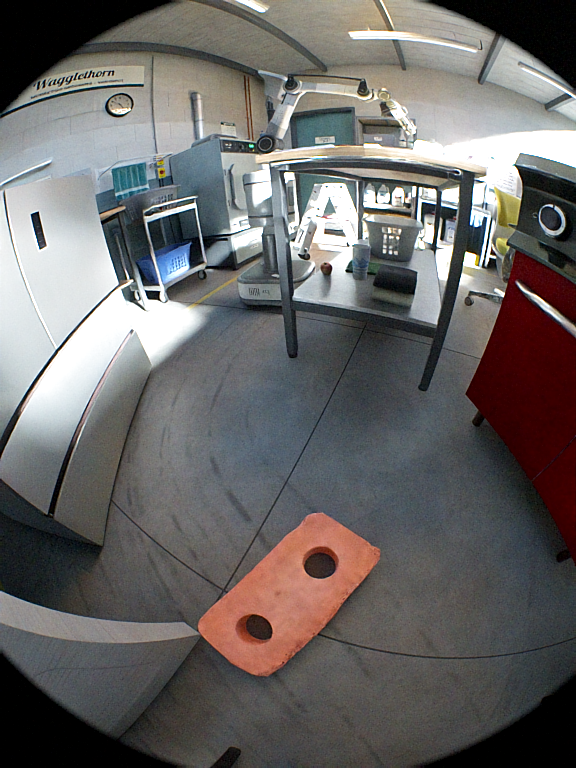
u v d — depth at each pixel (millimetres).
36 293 407
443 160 416
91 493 571
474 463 716
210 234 2094
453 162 406
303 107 2179
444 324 768
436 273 1210
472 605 385
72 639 89
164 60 672
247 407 978
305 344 1262
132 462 796
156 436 886
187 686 255
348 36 697
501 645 247
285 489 726
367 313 897
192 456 820
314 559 566
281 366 1147
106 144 1000
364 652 356
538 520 501
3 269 260
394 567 524
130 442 863
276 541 608
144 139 1284
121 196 1352
